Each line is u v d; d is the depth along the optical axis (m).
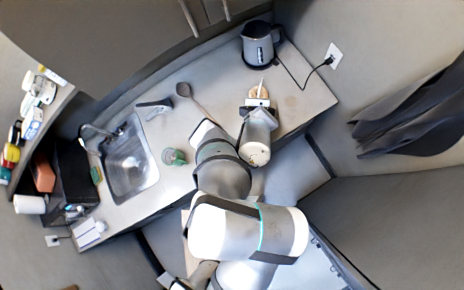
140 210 0.778
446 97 0.309
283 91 0.930
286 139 1.397
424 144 0.505
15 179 0.283
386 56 0.500
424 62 0.380
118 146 0.856
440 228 0.262
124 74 0.425
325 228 0.717
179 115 0.901
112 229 0.739
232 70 0.960
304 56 0.985
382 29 0.451
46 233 0.474
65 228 0.676
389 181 0.720
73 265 0.547
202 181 0.320
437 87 0.309
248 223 0.241
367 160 0.957
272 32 1.025
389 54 0.484
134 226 1.237
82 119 0.732
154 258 1.429
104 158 0.836
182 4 0.327
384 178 0.795
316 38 0.787
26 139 0.335
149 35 0.381
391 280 0.240
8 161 0.253
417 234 0.309
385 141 0.553
